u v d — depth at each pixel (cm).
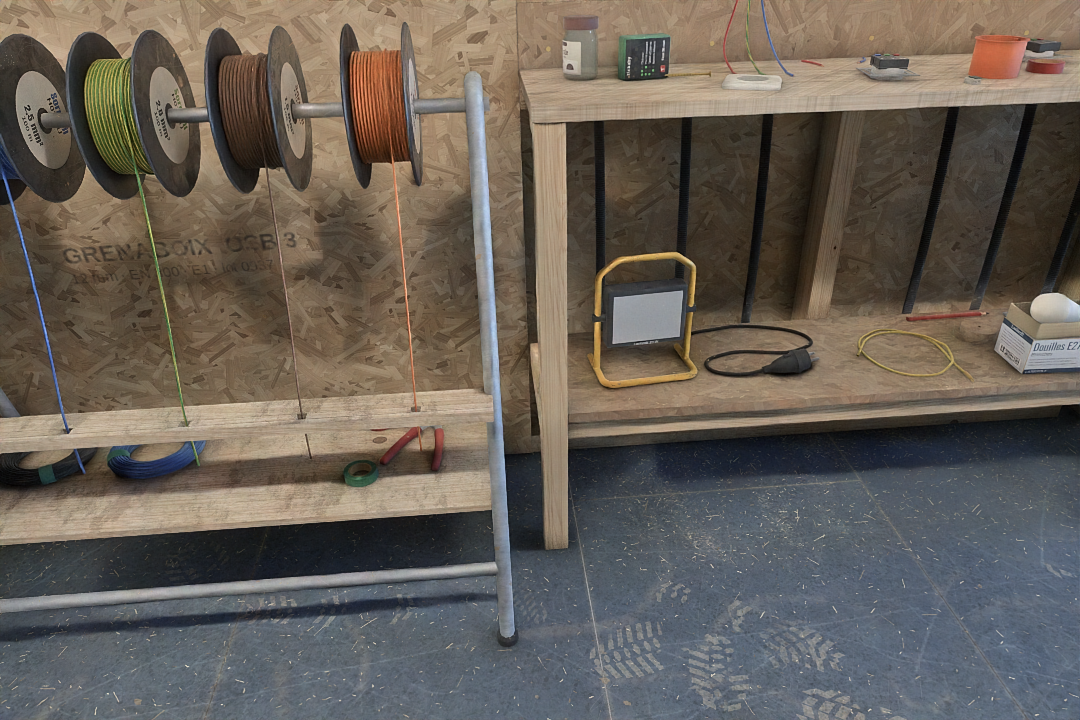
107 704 115.8
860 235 157.3
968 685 115.8
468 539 145.2
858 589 132.6
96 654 123.9
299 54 123.1
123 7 117.6
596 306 132.3
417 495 119.0
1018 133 149.2
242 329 146.5
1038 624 125.4
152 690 117.8
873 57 113.7
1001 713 111.6
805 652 121.5
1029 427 173.0
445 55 125.0
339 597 133.3
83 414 109.0
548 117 102.3
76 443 104.5
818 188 148.2
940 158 145.0
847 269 161.0
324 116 101.9
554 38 125.1
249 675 119.8
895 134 147.2
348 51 96.9
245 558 142.0
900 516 148.4
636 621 127.5
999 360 140.2
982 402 136.4
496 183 136.4
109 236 135.3
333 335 148.8
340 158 131.9
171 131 100.8
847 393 131.5
